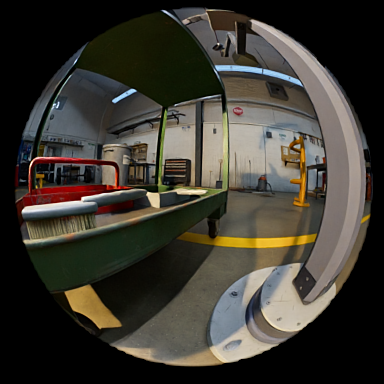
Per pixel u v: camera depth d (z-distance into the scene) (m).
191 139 4.638
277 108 3.552
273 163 3.785
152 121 4.938
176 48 0.220
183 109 4.813
